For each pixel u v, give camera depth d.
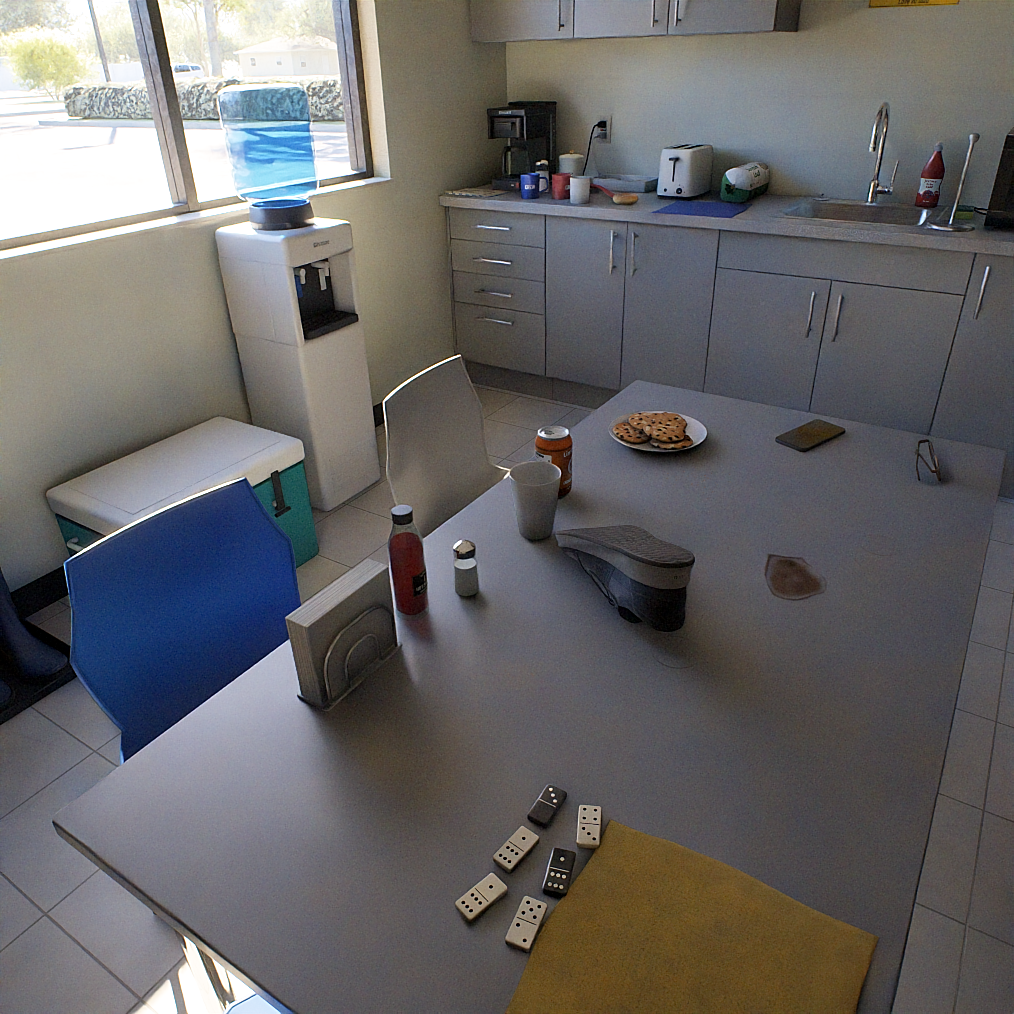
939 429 2.786
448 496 1.940
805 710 0.948
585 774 0.873
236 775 0.883
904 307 2.677
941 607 1.115
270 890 0.758
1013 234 2.497
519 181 3.481
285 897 0.752
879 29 2.846
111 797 0.859
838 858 0.773
